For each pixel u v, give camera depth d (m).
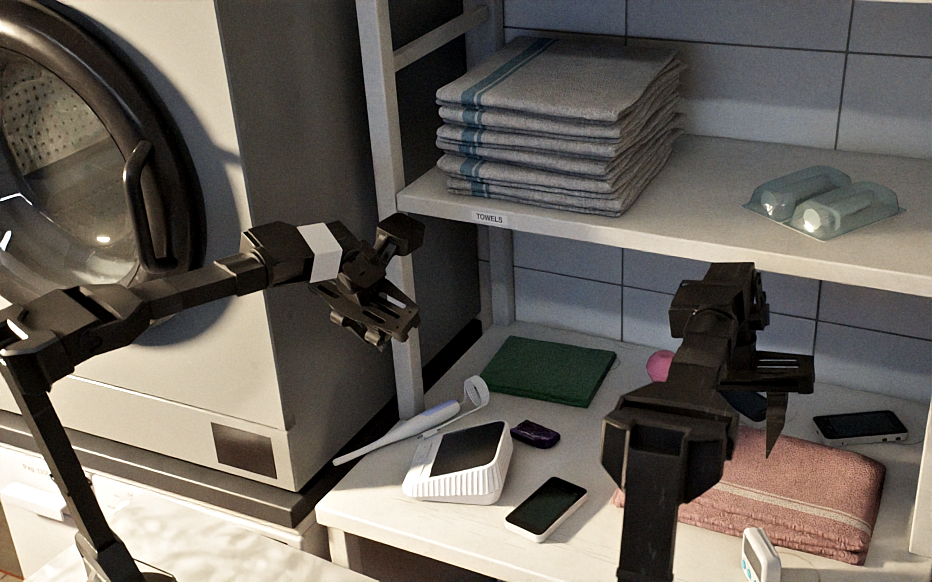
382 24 1.427
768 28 1.551
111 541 1.197
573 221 1.419
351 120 1.521
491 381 1.768
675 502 0.909
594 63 1.518
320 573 1.420
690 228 1.383
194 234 1.406
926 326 1.640
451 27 1.599
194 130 1.349
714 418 0.984
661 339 1.851
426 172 1.586
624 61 1.517
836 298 1.681
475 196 1.503
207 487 1.625
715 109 1.634
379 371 1.708
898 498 1.503
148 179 1.353
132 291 1.149
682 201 1.454
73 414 1.719
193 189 1.405
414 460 1.582
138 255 1.354
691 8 1.586
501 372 1.789
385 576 1.848
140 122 1.333
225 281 1.178
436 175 1.574
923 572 1.385
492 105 1.421
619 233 1.394
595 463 1.595
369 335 1.385
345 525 1.533
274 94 1.367
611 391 1.751
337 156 1.507
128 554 1.198
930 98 1.500
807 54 1.543
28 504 1.823
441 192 1.521
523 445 1.640
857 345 1.700
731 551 1.427
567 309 1.909
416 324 1.358
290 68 1.385
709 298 1.150
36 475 1.825
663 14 1.607
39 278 1.564
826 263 1.290
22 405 1.102
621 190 1.422
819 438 1.623
